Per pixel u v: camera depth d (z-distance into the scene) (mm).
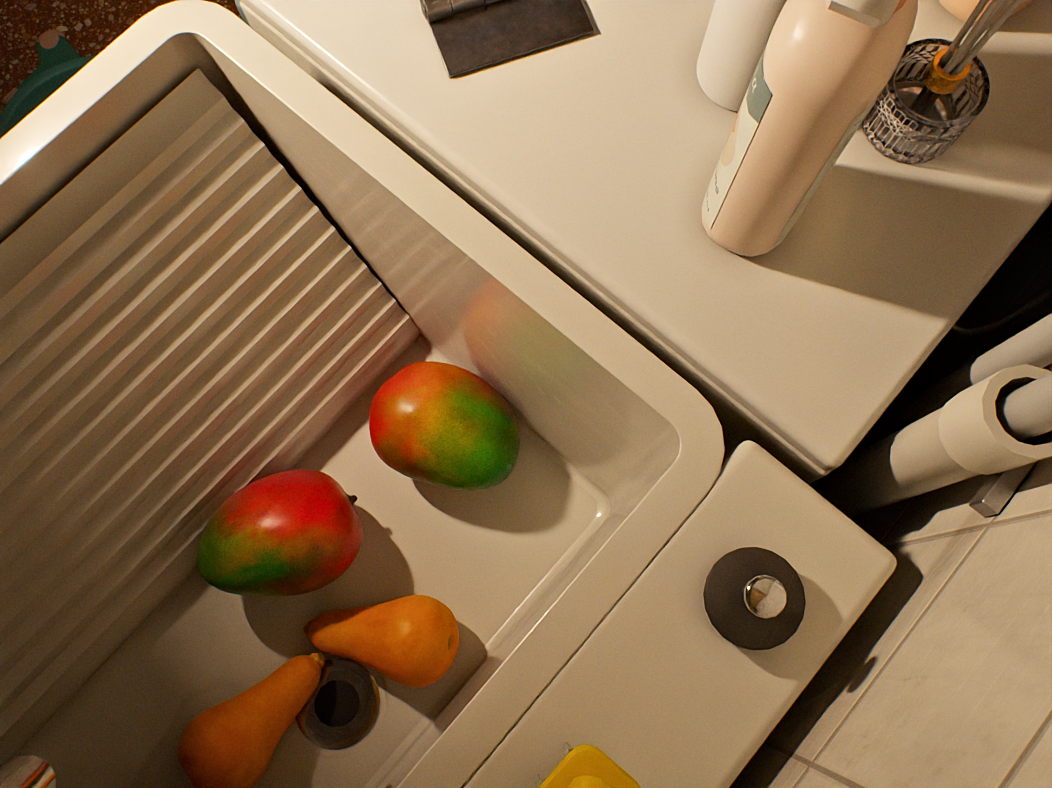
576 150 551
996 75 563
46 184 541
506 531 719
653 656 442
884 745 358
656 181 545
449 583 709
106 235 569
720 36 507
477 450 660
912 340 516
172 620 703
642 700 437
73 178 555
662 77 564
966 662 350
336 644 664
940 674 362
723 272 529
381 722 681
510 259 500
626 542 457
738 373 512
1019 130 552
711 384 533
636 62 567
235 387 660
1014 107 557
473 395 669
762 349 516
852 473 572
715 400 548
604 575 453
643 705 436
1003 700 305
